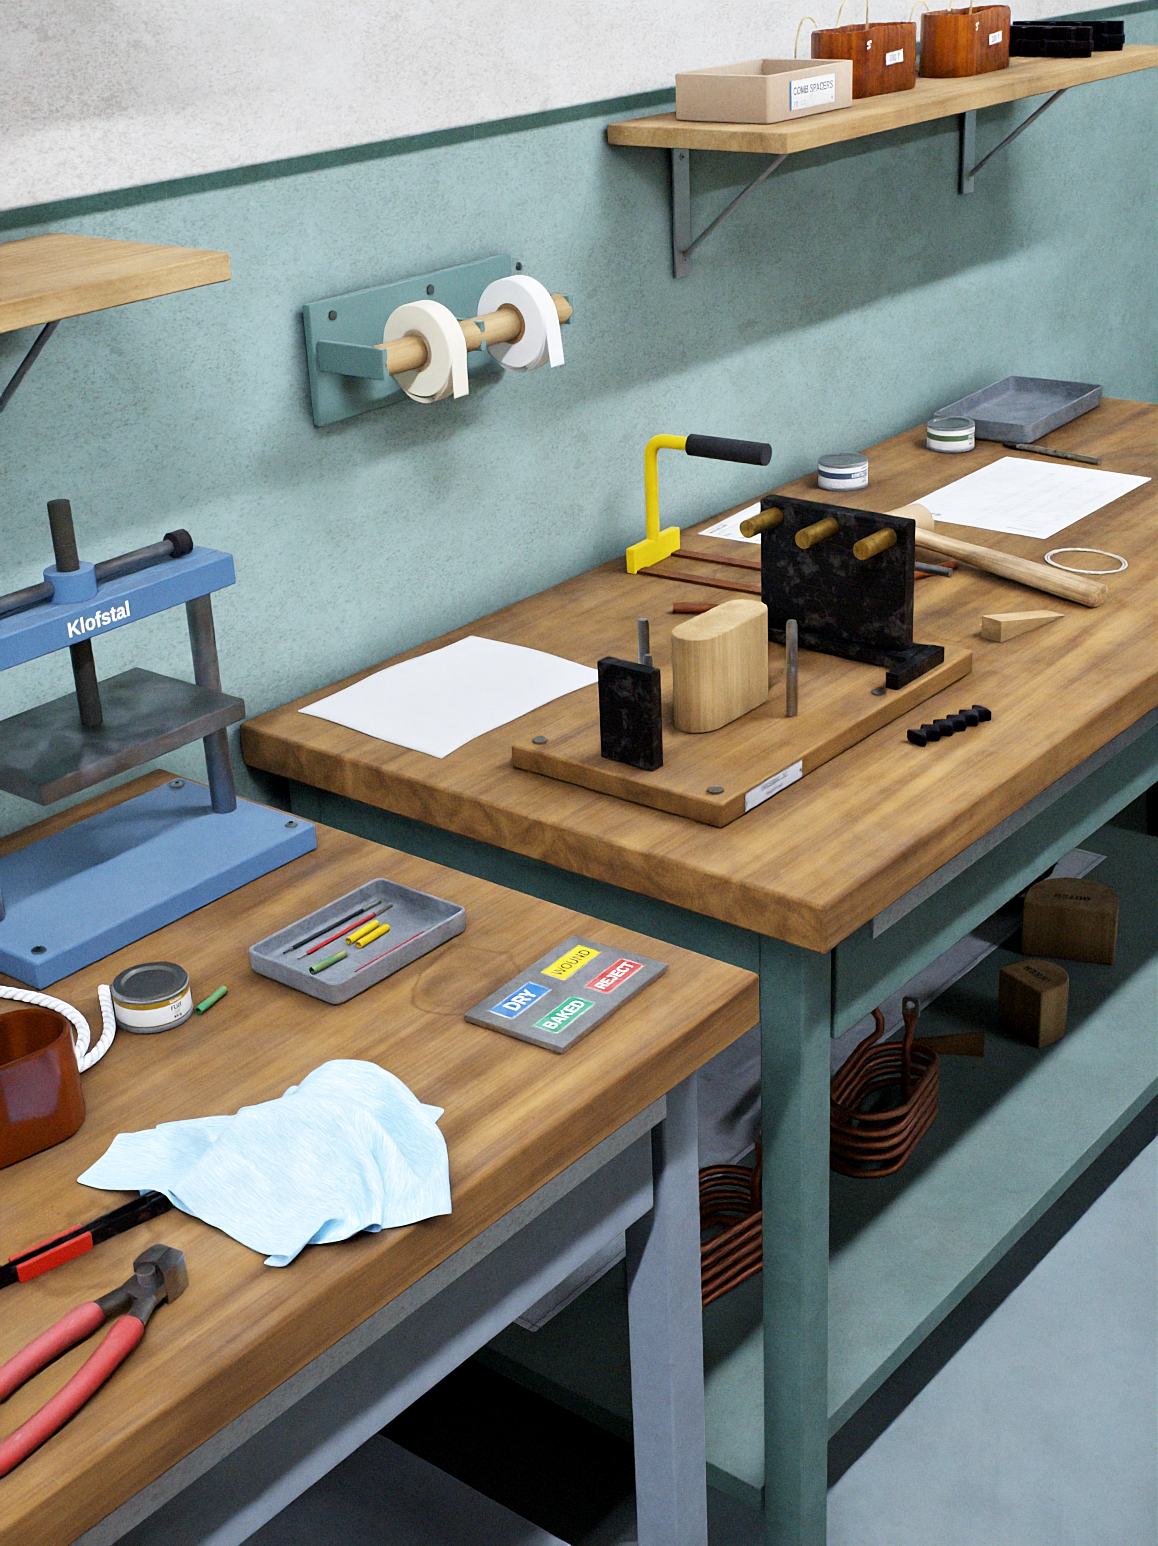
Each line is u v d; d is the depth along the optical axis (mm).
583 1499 2217
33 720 1676
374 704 2053
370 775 1922
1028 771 1861
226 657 2001
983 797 1800
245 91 1859
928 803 1785
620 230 2325
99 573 1631
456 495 2210
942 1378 2365
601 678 1815
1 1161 1353
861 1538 2148
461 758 1922
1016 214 3042
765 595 2095
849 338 2758
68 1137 1389
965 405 2961
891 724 1949
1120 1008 2750
